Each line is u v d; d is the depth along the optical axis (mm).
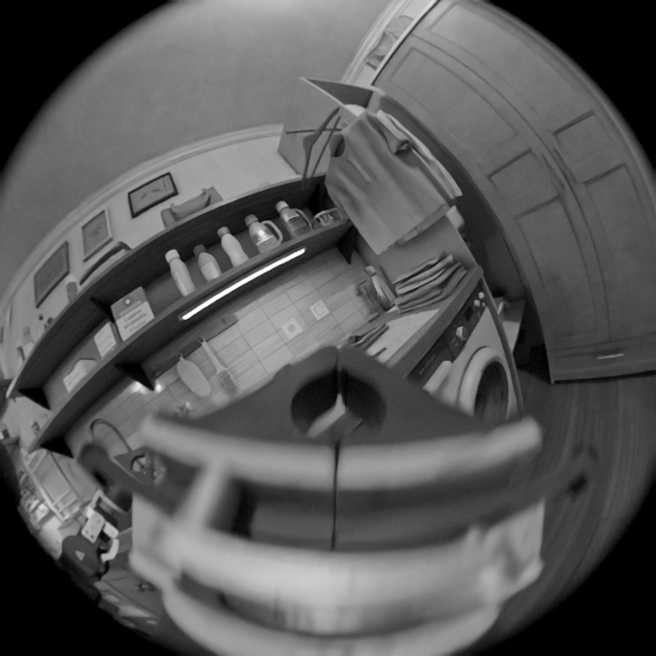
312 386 72
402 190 591
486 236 1013
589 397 429
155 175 798
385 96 833
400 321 696
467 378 552
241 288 857
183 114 594
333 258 1144
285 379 69
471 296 658
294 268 1057
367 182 663
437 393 520
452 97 399
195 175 907
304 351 1001
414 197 579
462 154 573
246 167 1040
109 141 373
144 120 443
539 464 457
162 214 613
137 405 654
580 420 410
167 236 611
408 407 52
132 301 586
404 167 517
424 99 488
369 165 604
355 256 1203
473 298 660
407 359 438
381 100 855
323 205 1183
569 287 480
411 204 599
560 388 641
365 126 499
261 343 931
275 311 979
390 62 402
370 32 373
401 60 367
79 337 528
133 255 537
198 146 891
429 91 440
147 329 530
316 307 1053
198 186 909
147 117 440
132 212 717
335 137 619
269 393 61
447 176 503
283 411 52
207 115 713
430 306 629
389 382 65
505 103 261
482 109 355
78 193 439
